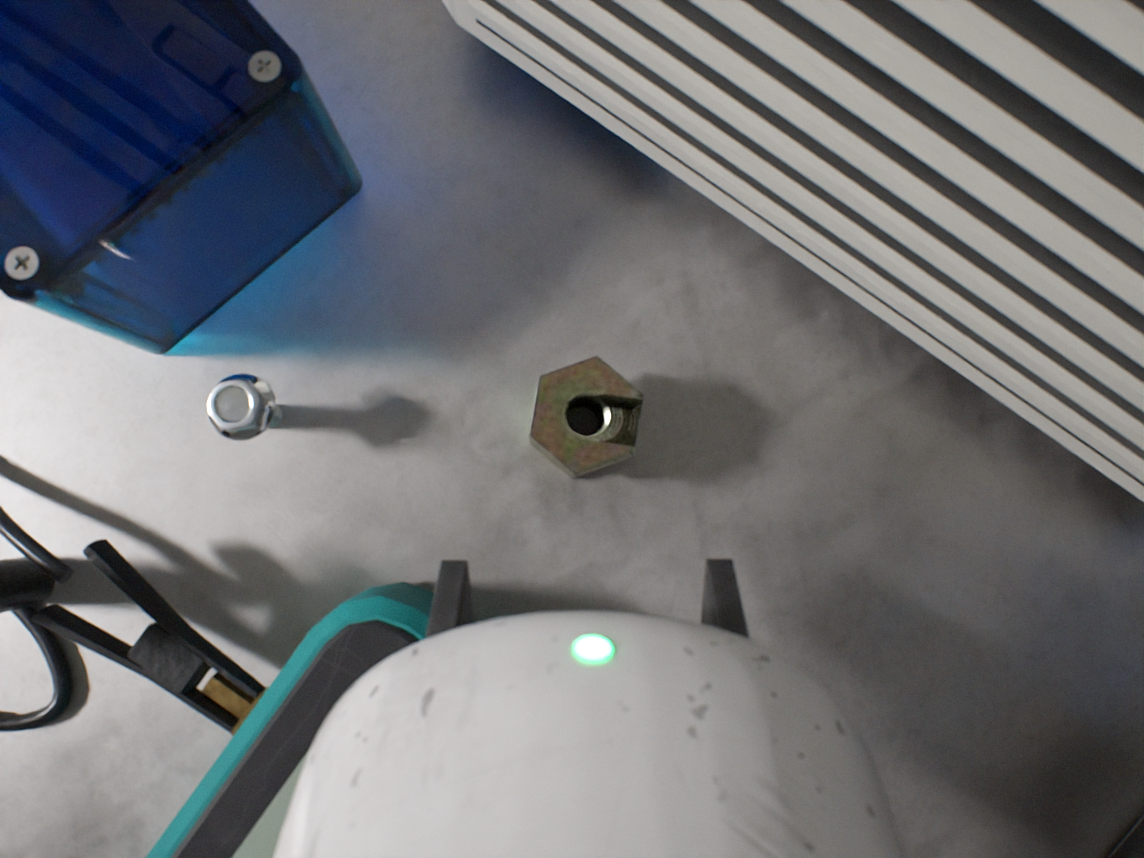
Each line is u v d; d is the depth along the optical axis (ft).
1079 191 0.375
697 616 0.679
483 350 0.693
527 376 0.692
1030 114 0.363
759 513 0.688
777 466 0.692
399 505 0.679
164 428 0.678
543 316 0.697
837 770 0.325
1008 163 0.398
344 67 0.711
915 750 0.675
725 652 0.354
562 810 0.281
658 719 0.314
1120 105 0.330
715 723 0.317
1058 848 0.671
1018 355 0.534
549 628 0.357
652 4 0.455
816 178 0.500
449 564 0.465
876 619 0.683
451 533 0.678
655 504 0.686
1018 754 0.677
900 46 0.372
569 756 0.299
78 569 0.665
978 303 0.523
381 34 0.715
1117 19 0.291
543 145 0.711
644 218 0.708
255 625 0.666
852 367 0.702
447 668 0.347
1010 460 0.699
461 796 0.292
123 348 0.683
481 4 0.579
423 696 0.337
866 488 0.693
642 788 0.289
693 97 0.506
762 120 0.494
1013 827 0.672
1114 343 0.458
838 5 0.373
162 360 0.683
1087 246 0.409
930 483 0.695
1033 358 0.528
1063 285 0.449
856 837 0.302
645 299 0.701
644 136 0.606
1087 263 0.414
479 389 0.690
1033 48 0.331
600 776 0.292
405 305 0.694
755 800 0.293
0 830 0.645
